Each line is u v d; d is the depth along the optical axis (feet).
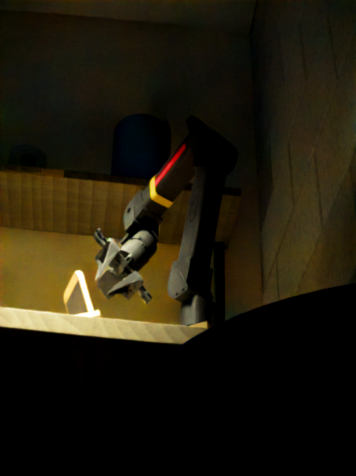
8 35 8.316
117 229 6.912
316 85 5.421
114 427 4.926
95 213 6.731
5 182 6.413
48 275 6.769
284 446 1.290
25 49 8.226
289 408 1.327
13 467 5.707
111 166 6.968
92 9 8.531
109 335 3.959
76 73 8.119
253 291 6.964
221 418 1.426
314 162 5.359
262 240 7.172
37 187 6.459
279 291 6.240
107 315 6.639
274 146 6.898
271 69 7.282
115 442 5.147
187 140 4.982
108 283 5.090
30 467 5.679
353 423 1.252
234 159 4.798
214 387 1.421
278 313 1.372
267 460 1.295
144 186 6.418
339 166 4.709
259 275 7.064
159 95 8.097
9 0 8.413
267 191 7.090
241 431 1.370
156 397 1.556
